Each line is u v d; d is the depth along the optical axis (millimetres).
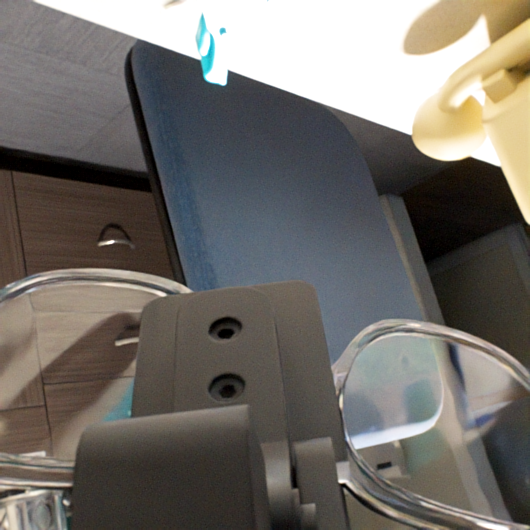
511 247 3926
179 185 629
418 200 3162
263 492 56
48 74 1647
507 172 501
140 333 121
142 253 2035
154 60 674
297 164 825
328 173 883
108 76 1712
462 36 545
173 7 426
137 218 2075
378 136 2418
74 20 1495
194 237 612
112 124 1923
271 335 107
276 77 535
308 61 525
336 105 600
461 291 4136
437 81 604
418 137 543
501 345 3947
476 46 564
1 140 1863
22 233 1774
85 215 1941
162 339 119
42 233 1817
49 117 1816
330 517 78
